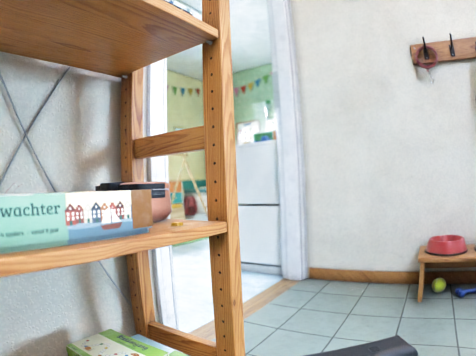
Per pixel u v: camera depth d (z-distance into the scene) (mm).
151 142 648
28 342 471
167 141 620
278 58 1613
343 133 1489
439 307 965
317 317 1074
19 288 478
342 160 1492
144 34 497
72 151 610
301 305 1210
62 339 534
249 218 1785
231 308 526
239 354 533
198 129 575
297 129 1579
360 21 1419
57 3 354
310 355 621
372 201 1409
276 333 973
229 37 564
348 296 1252
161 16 443
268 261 1715
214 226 502
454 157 1194
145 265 684
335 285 1418
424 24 1240
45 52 498
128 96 685
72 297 575
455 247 1013
